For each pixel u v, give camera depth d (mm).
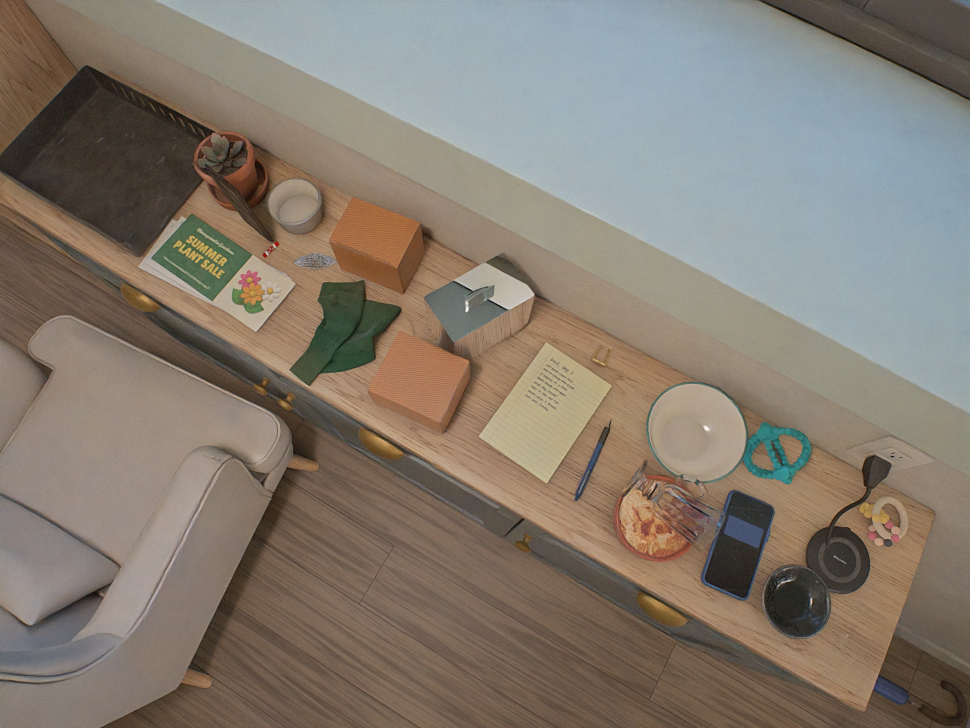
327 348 1027
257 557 1757
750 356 841
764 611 905
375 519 1794
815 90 819
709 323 825
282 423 1495
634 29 845
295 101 896
